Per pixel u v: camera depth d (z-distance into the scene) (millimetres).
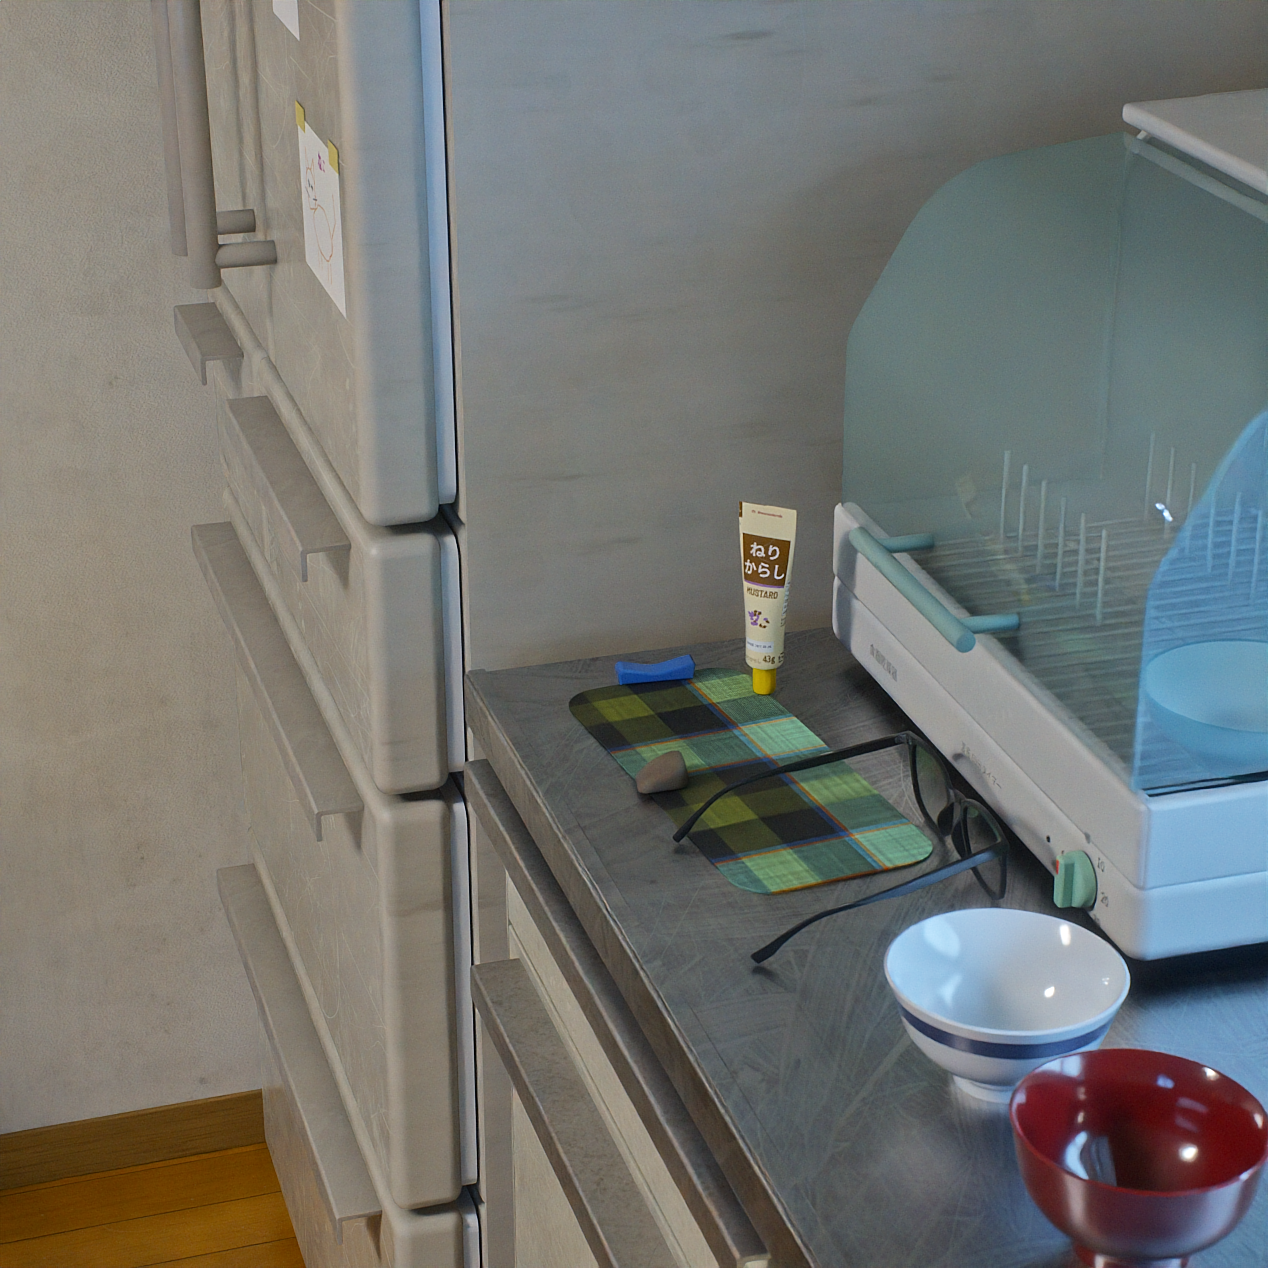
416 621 1836
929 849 1586
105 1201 2731
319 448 1971
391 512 1800
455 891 1935
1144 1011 1433
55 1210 2719
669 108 1744
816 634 1859
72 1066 2725
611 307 1785
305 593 2069
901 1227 1269
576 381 1799
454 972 1959
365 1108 2096
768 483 1868
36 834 2616
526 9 1693
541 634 1865
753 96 1756
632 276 1781
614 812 1631
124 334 2449
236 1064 2777
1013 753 1558
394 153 1707
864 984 1457
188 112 1937
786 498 1877
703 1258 1514
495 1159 2025
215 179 2235
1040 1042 1306
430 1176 2016
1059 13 1794
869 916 1520
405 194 1719
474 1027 1989
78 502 2498
